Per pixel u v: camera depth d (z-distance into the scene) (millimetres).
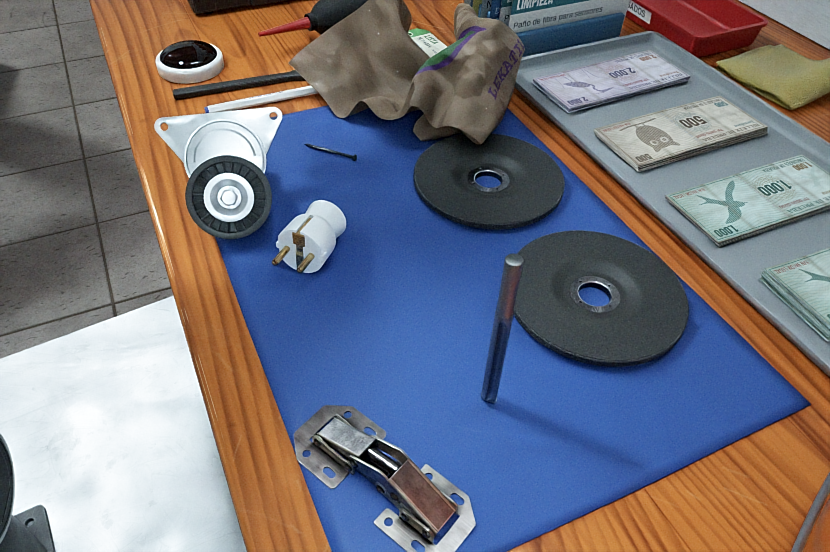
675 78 672
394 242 500
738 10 756
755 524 354
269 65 688
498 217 508
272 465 371
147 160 567
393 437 383
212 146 485
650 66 688
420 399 402
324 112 624
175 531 434
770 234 518
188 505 446
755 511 360
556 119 607
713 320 454
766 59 705
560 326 432
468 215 509
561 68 697
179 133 488
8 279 1519
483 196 528
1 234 1624
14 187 1753
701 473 375
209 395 402
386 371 416
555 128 619
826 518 261
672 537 348
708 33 765
